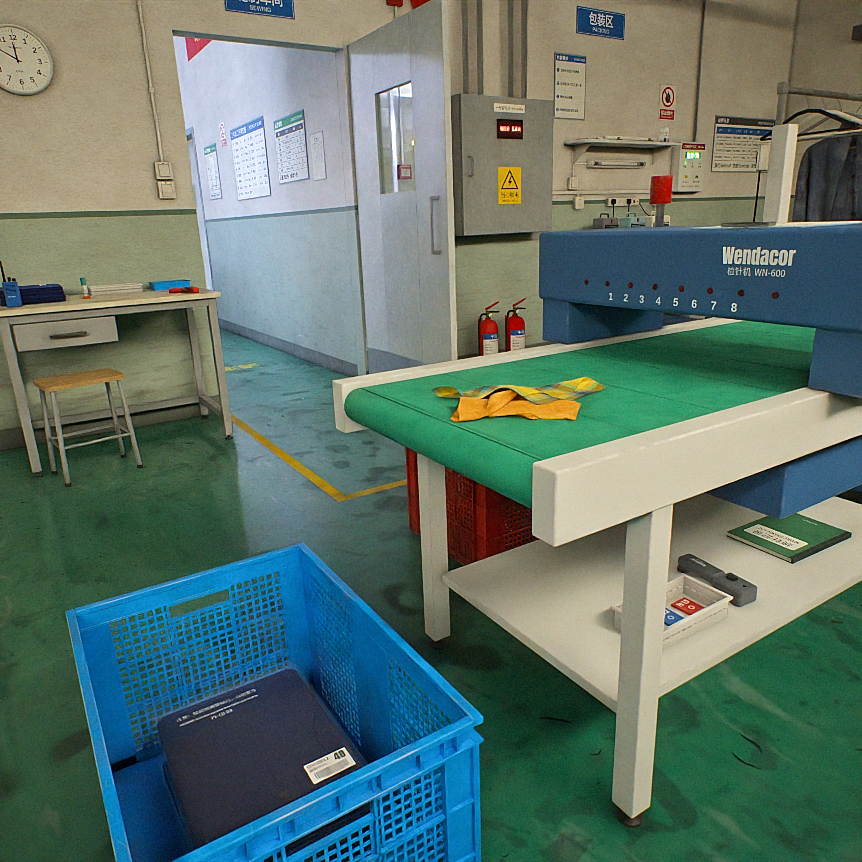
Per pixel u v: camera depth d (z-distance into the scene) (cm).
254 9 372.9
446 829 97.5
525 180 471.8
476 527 206.5
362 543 237.1
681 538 183.1
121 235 364.3
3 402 353.1
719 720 148.1
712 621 144.2
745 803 127.1
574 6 485.7
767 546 174.0
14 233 338.4
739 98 602.5
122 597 130.6
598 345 182.1
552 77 489.9
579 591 159.2
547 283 177.4
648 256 148.4
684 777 133.5
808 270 119.7
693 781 132.5
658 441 99.4
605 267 159.5
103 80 343.4
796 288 122.1
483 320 482.5
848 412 127.8
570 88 499.9
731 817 124.3
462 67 449.5
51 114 335.1
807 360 153.8
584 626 145.5
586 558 174.4
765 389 130.4
